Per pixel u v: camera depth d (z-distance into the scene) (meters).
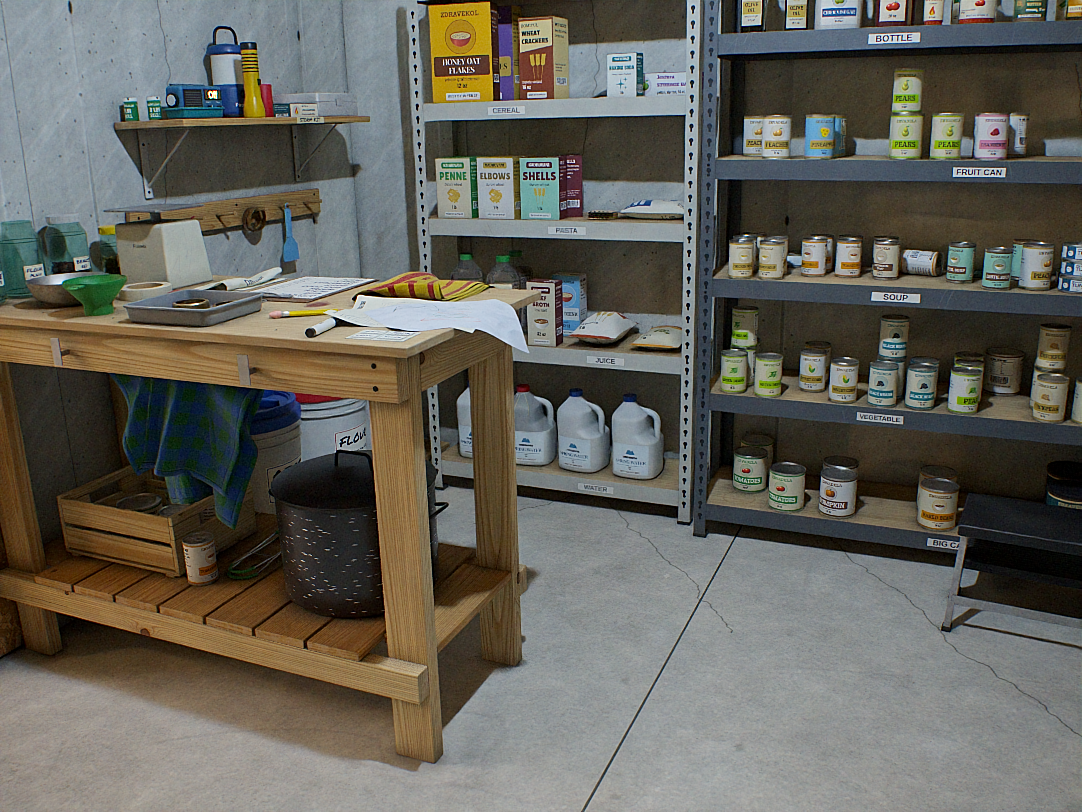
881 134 2.707
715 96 2.512
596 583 2.603
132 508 2.202
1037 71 2.509
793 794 1.764
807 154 2.472
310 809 1.755
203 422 1.911
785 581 2.585
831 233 2.836
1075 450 2.725
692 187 2.672
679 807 1.740
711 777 1.819
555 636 2.340
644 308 3.132
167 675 2.200
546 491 3.259
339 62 3.288
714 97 2.514
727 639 2.305
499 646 2.216
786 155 2.503
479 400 2.058
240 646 1.948
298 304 1.957
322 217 3.287
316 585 1.930
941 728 1.940
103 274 2.093
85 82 2.336
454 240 3.340
